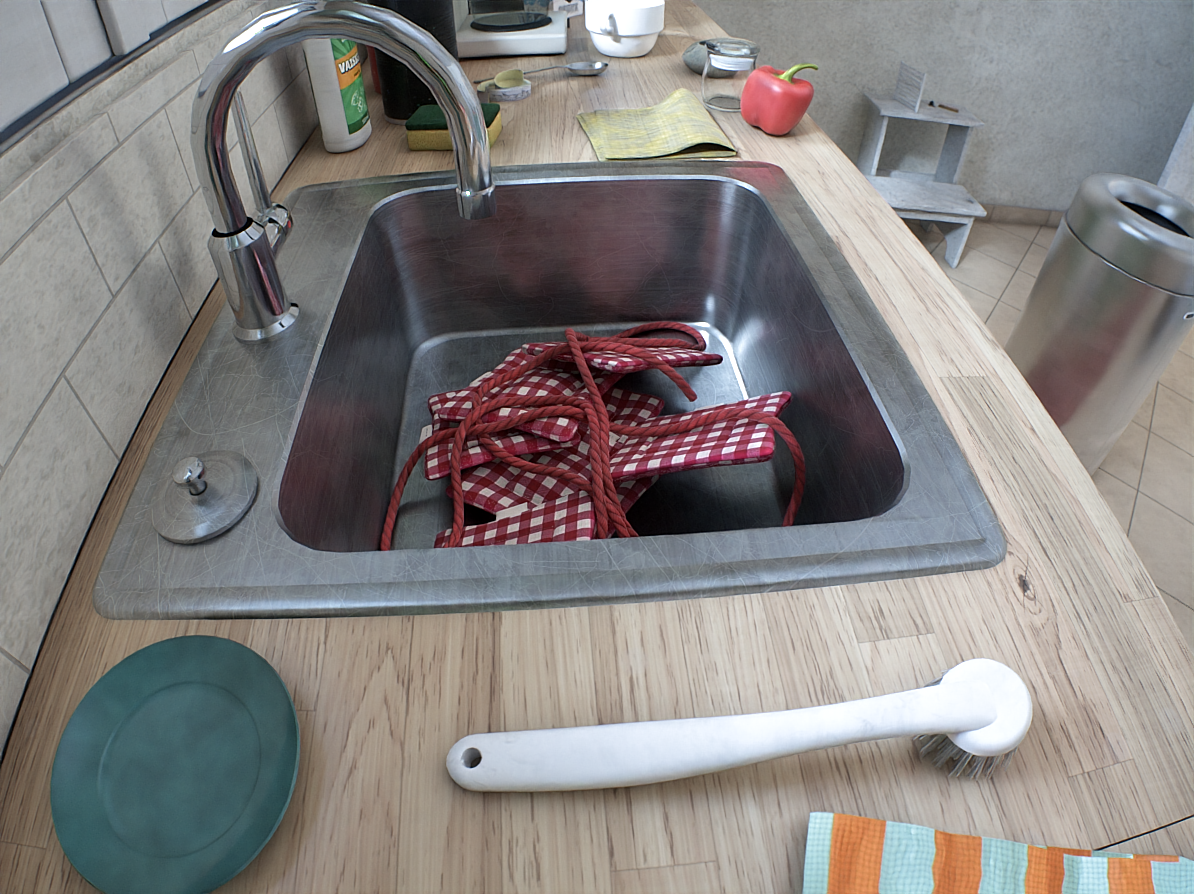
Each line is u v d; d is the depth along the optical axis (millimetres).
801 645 304
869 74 2072
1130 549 332
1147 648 290
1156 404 1762
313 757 269
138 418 408
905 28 1942
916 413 403
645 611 318
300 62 696
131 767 255
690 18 1138
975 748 237
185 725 270
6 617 274
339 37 328
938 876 221
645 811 256
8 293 282
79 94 341
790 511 509
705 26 1093
